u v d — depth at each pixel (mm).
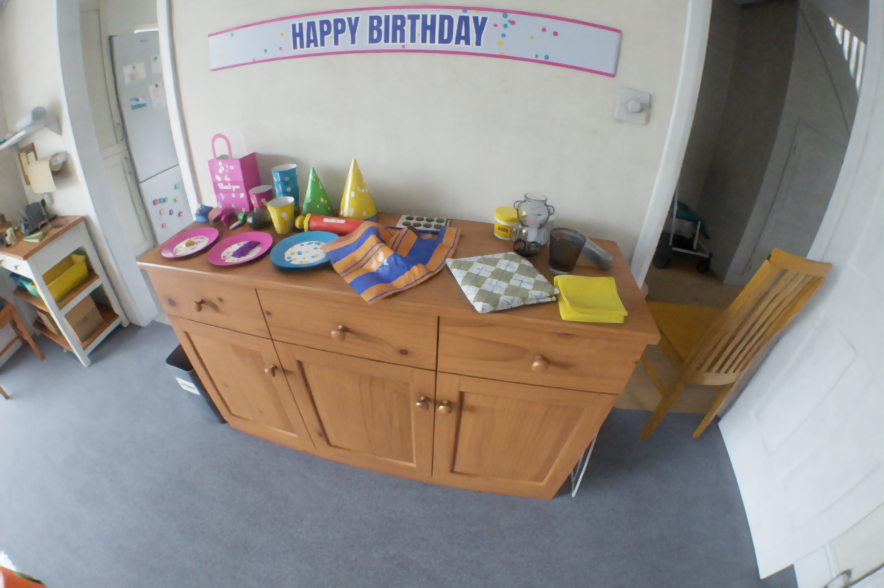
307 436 1137
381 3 705
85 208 1316
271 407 1077
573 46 689
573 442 874
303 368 913
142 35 1607
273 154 1004
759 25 1524
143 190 2100
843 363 652
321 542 973
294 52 803
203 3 718
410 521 1062
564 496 1131
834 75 1174
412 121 883
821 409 711
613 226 940
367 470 1214
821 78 1249
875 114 459
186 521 937
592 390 746
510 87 786
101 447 1080
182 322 919
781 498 776
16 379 1221
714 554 845
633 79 701
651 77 684
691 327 1236
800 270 665
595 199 908
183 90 901
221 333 898
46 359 1412
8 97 929
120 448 1105
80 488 892
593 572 887
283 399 1022
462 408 876
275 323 817
